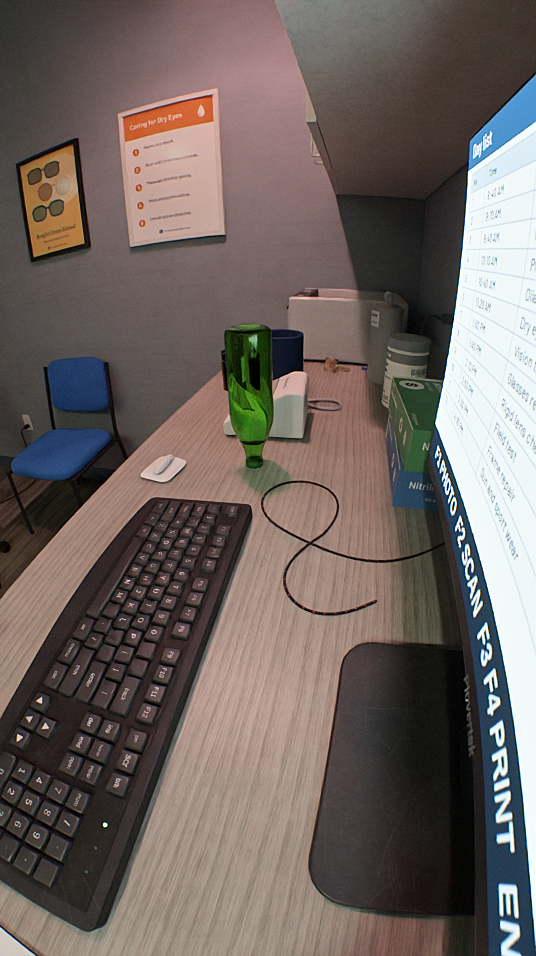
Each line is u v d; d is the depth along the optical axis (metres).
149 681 0.277
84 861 0.152
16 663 0.298
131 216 1.240
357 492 0.523
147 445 0.666
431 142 0.454
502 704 0.124
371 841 0.172
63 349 1.711
